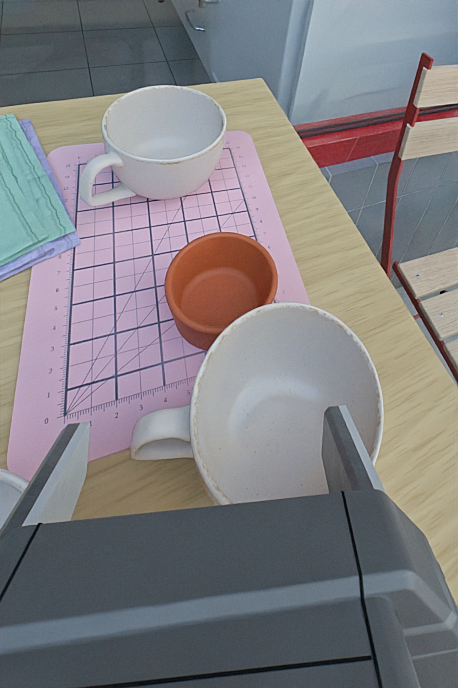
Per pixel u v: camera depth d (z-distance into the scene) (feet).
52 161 1.234
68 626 0.286
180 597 0.304
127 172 1.063
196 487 0.756
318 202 1.311
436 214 3.554
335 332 0.816
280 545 0.345
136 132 1.269
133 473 0.755
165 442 0.732
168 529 0.352
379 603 0.317
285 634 0.294
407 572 0.332
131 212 1.152
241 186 1.293
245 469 0.764
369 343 1.008
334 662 0.280
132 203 1.175
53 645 0.280
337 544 0.349
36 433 0.766
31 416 0.783
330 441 0.550
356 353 0.789
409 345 1.022
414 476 0.827
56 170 1.212
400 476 0.823
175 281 0.935
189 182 1.116
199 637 0.289
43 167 1.204
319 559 0.336
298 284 1.081
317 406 0.850
